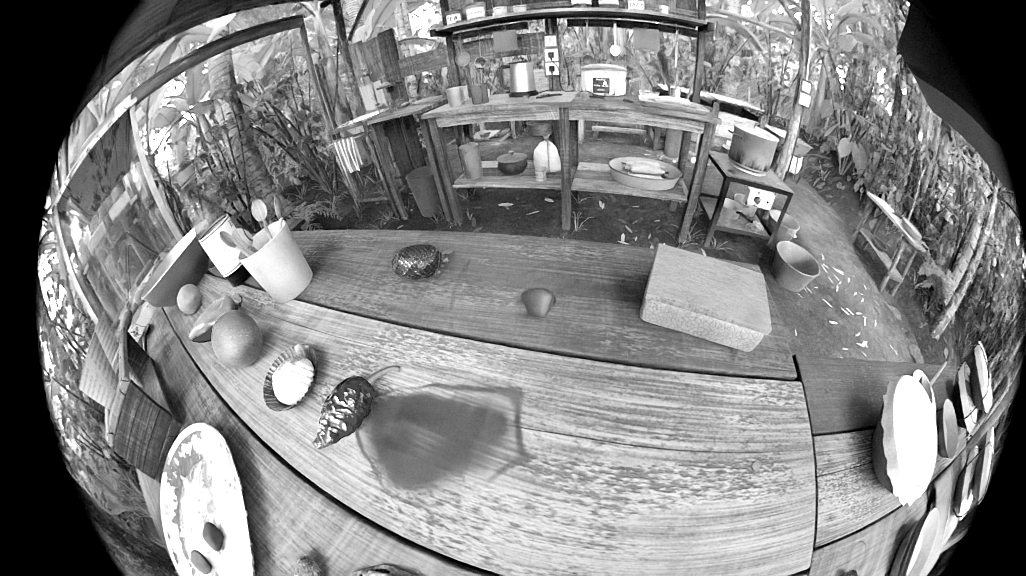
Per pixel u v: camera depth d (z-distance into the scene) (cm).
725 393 15.9
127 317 21.0
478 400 17.5
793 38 77.8
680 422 15.2
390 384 18.6
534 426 16.1
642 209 192.3
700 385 16.6
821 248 153.5
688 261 20.0
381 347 20.9
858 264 138.2
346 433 14.1
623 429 15.4
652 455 14.1
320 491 13.2
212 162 223.0
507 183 167.6
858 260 141.3
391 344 21.0
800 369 27.0
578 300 22.7
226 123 122.5
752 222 136.4
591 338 20.1
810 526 8.1
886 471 10.3
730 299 17.1
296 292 25.9
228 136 137.1
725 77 263.9
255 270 21.3
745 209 153.6
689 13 91.9
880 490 11.1
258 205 22.7
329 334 22.2
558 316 21.8
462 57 142.9
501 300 23.4
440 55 151.5
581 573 10.1
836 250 151.1
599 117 123.0
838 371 25.1
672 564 9.6
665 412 15.8
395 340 21.3
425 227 197.7
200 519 7.5
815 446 19.9
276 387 16.4
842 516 12.5
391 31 136.6
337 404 14.3
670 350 18.8
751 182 120.1
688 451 13.9
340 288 26.5
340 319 23.4
